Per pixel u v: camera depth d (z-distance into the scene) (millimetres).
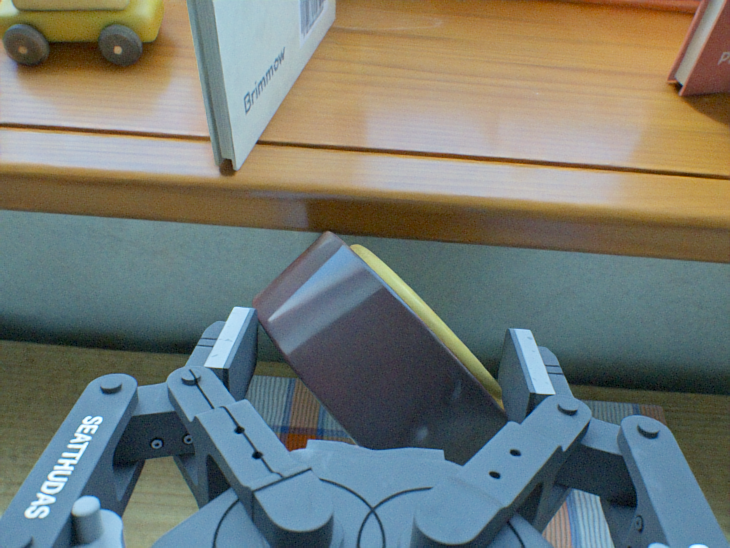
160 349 448
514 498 119
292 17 300
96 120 300
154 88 319
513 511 121
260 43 269
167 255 367
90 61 334
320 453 136
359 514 120
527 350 181
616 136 309
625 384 445
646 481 132
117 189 279
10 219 352
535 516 138
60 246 367
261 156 287
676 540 117
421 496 126
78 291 401
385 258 357
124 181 277
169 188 278
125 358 398
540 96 329
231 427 132
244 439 129
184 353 450
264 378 389
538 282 365
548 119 316
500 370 200
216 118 263
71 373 389
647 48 367
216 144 271
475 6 392
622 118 319
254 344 197
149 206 286
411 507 123
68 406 374
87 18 319
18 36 314
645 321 387
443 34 367
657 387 445
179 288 391
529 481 123
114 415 141
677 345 404
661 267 348
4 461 350
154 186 277
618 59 357
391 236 292
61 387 382
